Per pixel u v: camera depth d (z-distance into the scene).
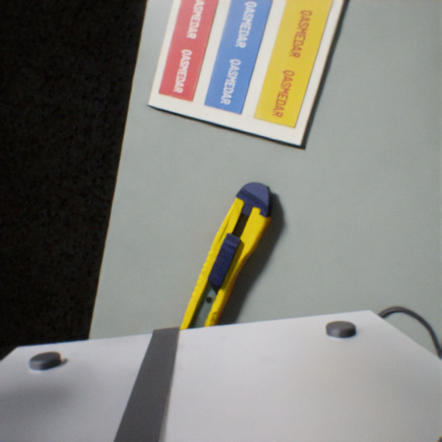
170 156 0.238
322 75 0.203
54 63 1.271
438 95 0.183
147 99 0.242
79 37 1.228
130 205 0.251
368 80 0.195
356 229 0.200
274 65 0.209
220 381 0.070
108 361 0.084
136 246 0.250
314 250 0.209
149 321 0.250
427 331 0.191
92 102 1.222
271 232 0.217
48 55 1.279
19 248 1.369
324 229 0.206
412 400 0.058
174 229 0.240
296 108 0.206
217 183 0.228
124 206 0.252
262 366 0.074
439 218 0.186
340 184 0.202
